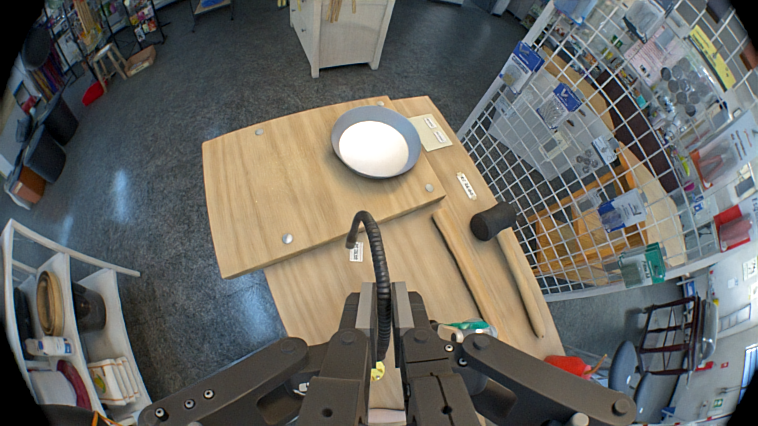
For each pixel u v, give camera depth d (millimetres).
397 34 2237
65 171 764
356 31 1440
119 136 1078
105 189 921
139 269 869
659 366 1398
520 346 387
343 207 387
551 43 3797
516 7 4018
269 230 345
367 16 1345
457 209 472
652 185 803
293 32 1906
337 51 1548
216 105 1389
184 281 946
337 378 50
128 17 925
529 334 401
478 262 438
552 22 3301
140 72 1340
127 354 507
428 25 2540
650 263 301
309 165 403
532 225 1599
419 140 436
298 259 367
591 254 955
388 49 2054
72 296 317
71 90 947
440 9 2979
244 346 919
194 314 900
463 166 521
